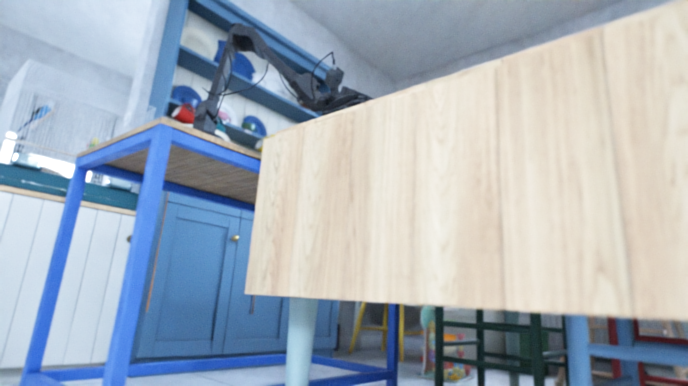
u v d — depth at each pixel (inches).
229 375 74.16
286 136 39.72
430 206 27.54
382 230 29.62
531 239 22.88
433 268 26.30
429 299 25.96
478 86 27.40
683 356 26.68
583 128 22.53
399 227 28.74
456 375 81.80
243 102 109.37
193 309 75.18
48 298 41.81
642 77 21.28
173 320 72.21
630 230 20.02
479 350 75.69
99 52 164.62
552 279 21.71
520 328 58.32
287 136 39.61
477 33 138.58
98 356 64.08
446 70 155.67
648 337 58.30
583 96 22.94
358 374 51.39
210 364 54.60
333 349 100.88
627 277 19.66
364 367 59.29
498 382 85.59
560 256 21.73
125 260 68.81
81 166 45.18
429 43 145.48
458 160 27.02
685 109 19.77
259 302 86.04
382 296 28.26
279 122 117.96
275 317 88.59
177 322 72.69
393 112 31.67
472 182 26.00
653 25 21.54
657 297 18.74
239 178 49.94
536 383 55.08
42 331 41.10
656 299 18.74
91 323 63.95
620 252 20.06
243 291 83.51
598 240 20.78
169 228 73.48
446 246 26.09
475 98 27.33
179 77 96.48
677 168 19.41
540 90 24.61
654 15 22.85
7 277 57.13
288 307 91.18
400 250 28.23
